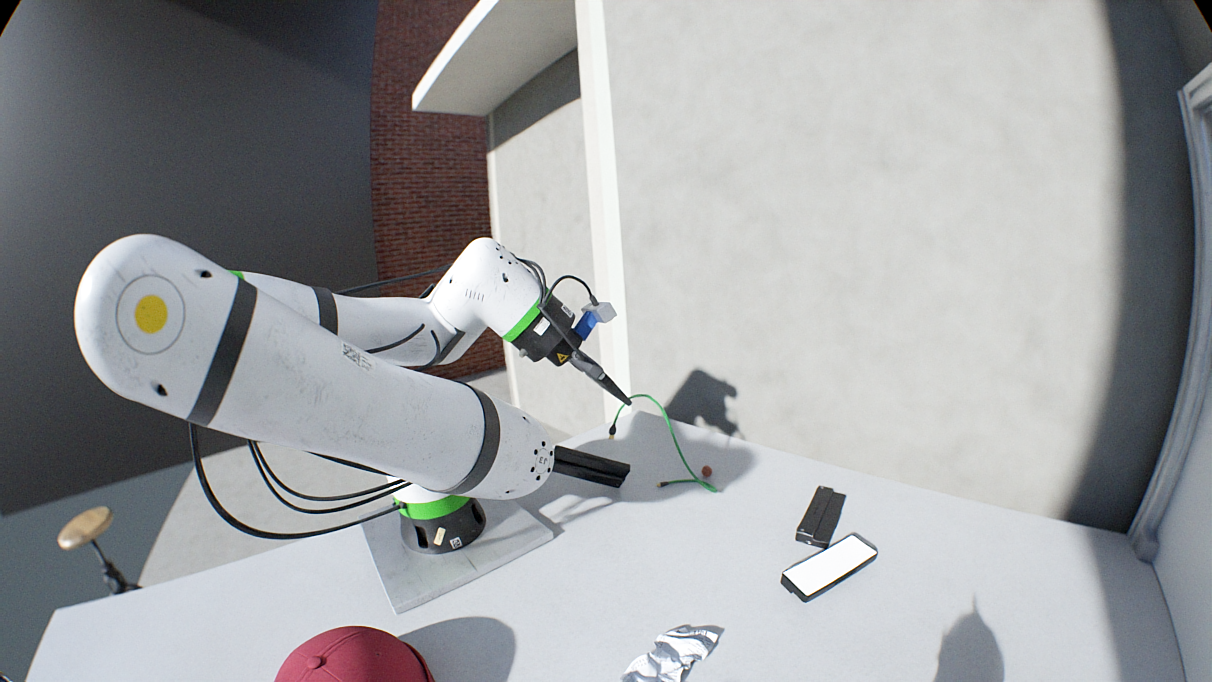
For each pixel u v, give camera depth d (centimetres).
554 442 284.8
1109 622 14.1
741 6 67.7
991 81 36.5
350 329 40.7
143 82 130.1
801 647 34.0
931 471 63.1
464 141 429.1
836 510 55.9
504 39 178.6
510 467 40.2
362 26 274.7
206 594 35.1
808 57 62.0
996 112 38.3
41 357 100.2
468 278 50.5
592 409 265.8
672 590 46.8
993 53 33.7
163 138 168.6
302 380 20.6
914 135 52.3
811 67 62.5
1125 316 27.3
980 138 42.6
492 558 52.7
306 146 277.4
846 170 65.2
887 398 69.3
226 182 229.6
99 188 129.1
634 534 59.6
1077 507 36.3
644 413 110.5
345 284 334.9
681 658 35.3
